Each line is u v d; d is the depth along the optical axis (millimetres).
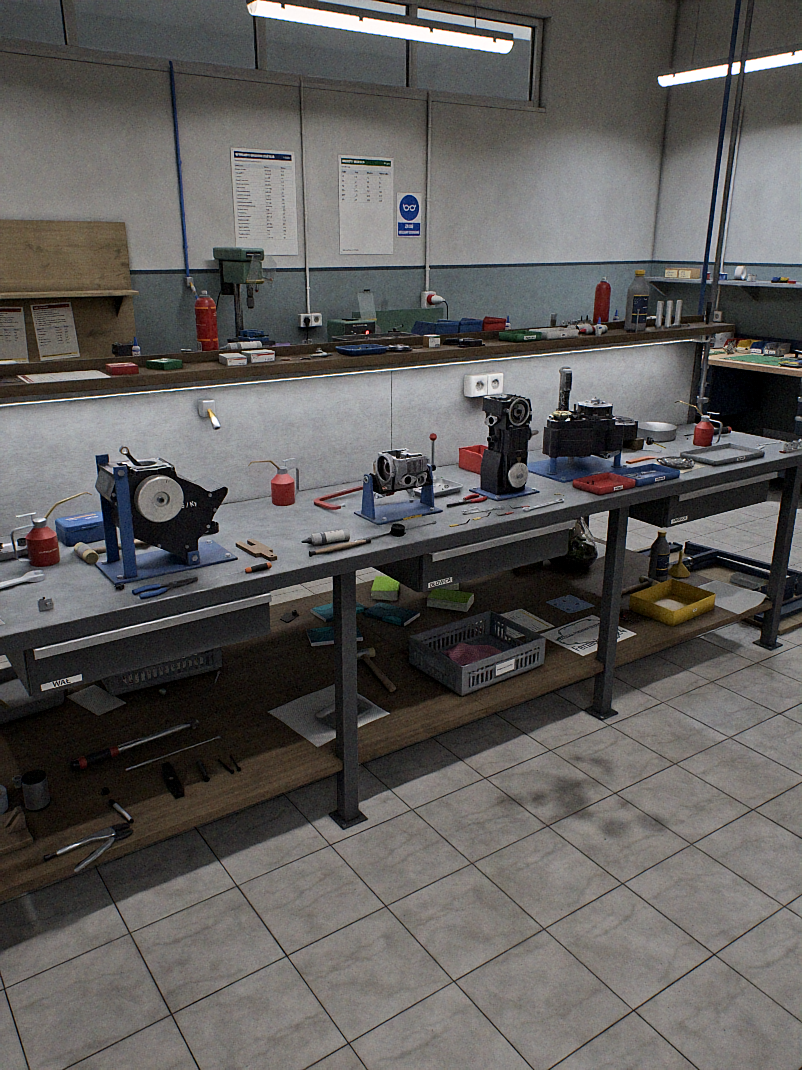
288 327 5648
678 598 3837
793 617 4137
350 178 5615
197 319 2703
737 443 3692
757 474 3380
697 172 6891
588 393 3650
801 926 2333
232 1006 2080
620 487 2992
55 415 2461
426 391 3171
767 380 6705
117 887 2451
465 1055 1961
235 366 2579
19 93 4472
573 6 6246
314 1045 1983
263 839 2641
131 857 2567
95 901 2402
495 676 3079
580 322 3600
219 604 2187
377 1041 1993
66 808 2430
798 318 6419
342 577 2447
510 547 2760
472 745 3127
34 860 2232
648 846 2622
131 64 4730
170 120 4910
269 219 5381
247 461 2836
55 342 4840
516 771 2978
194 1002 2093
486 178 6213
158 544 2227
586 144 6647
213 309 2701
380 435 3107
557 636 3469
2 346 4696
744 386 6496
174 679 3115
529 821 2727
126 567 2189
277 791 2533
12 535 2246
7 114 4466
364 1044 1985
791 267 6397
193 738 2762
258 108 5169
